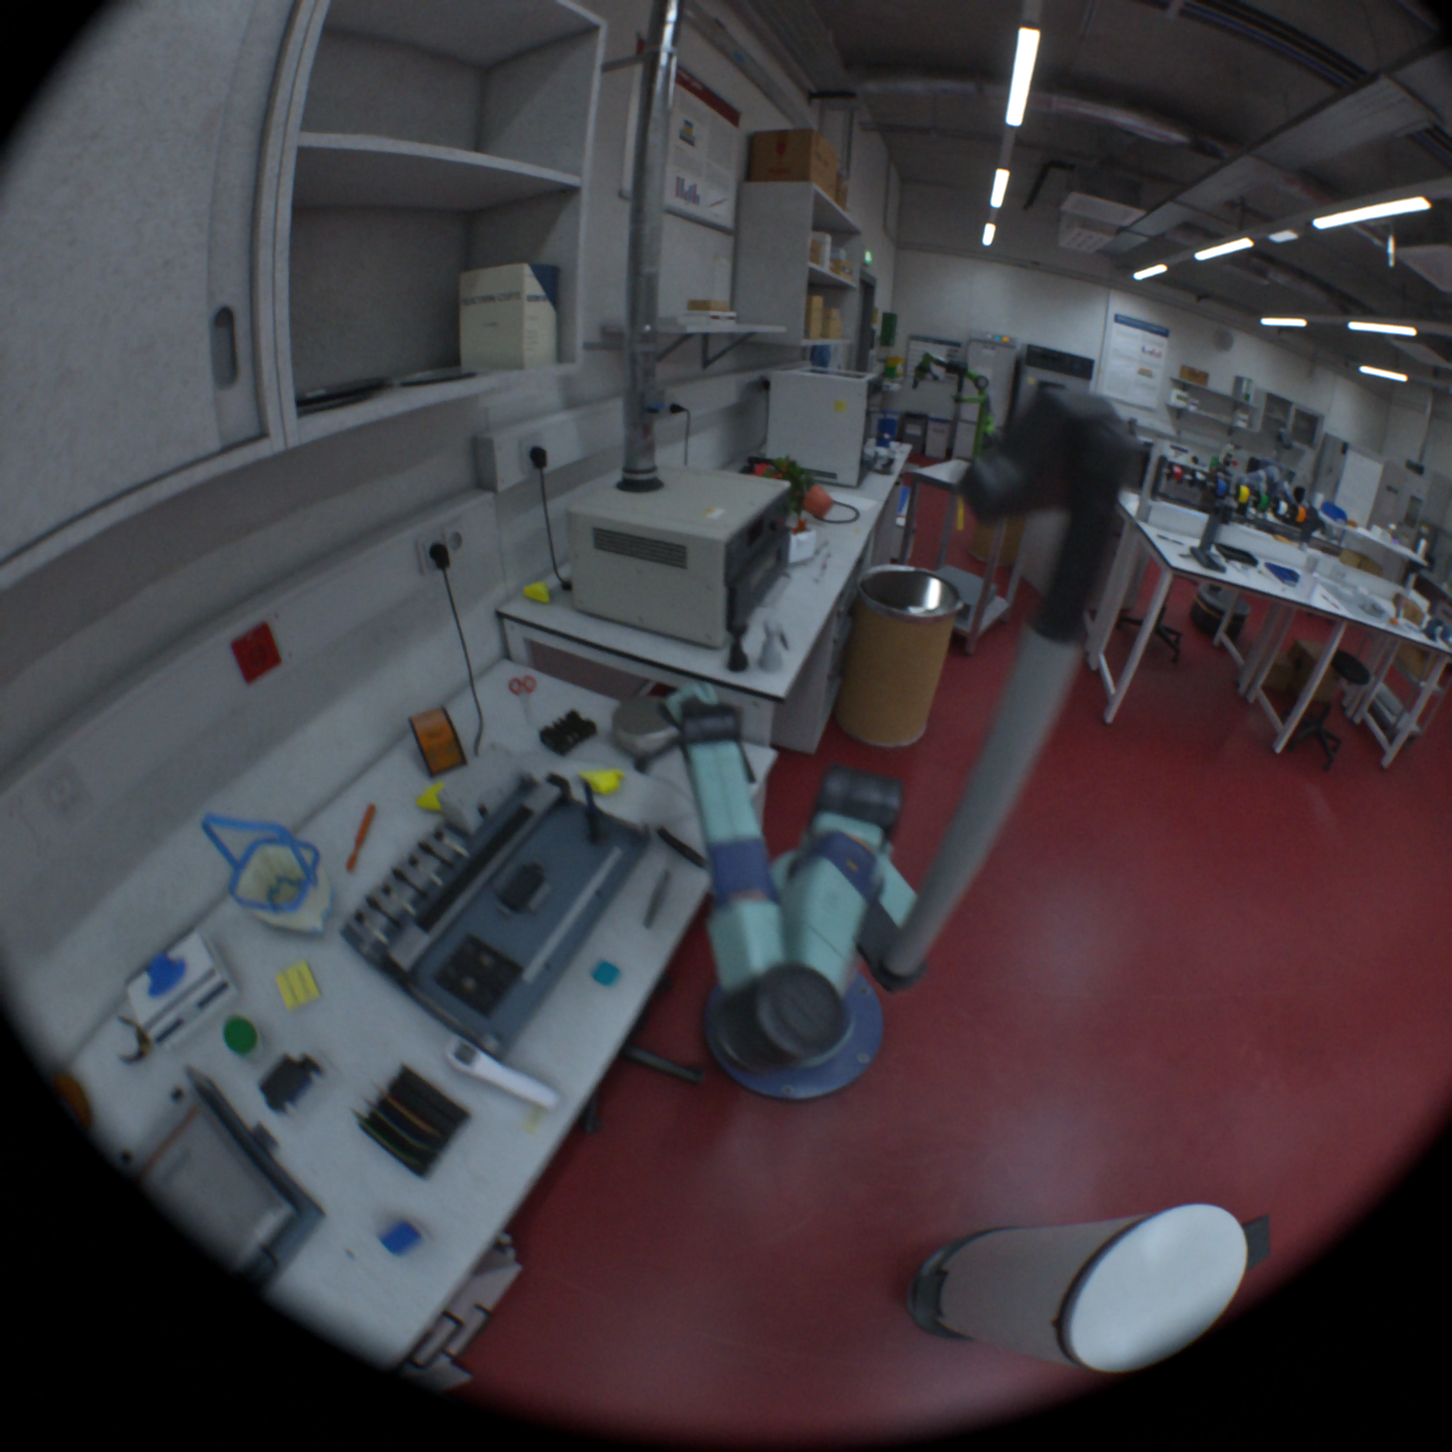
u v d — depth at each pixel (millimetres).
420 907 684
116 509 255
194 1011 315
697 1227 612
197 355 312
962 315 6538
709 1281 466
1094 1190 572
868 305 5466
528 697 1256
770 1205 683
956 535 4560
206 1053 279
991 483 350
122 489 261
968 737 2311
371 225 673
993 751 463
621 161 1286
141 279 213
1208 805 1818
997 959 1340
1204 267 4940
